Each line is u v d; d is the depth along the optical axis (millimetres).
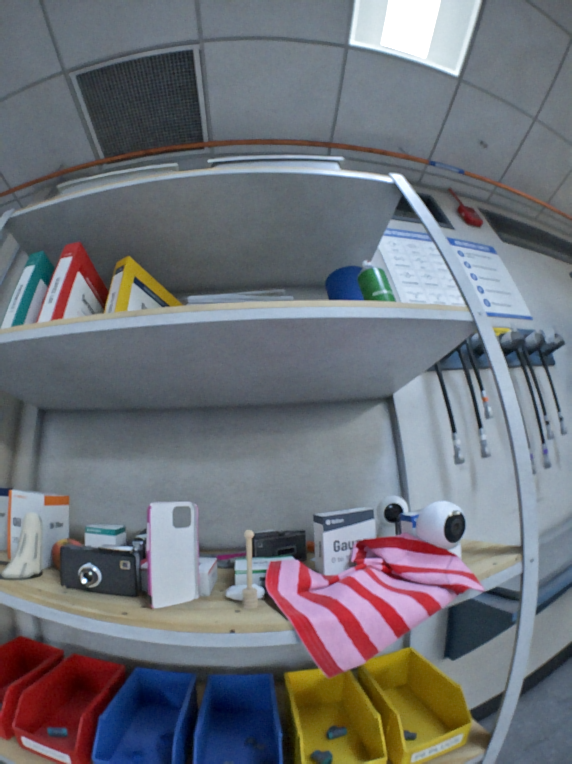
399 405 790
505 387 333
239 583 369
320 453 745
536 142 718
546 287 978
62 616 248
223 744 266
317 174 552
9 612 554
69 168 1064
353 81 784
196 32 606
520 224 1198
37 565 334
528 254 1075
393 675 383
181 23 561
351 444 749
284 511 691
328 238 744
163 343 449
